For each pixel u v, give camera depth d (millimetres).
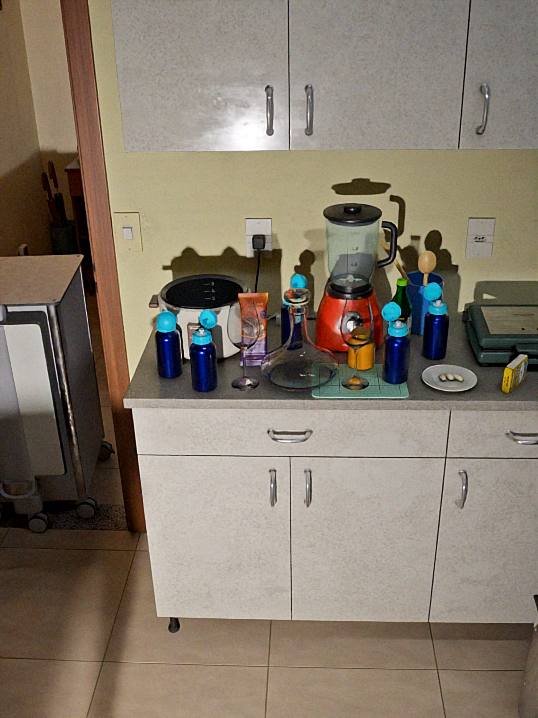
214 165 2196
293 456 2025
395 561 2167
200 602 2272
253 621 2420
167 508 2118
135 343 2467
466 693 2162
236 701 2156
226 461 2038
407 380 2003
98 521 2868
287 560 2183
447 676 2216
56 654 2313
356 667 2253
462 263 2295
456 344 2180
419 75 1767
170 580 2238
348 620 2278
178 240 2303
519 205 2207
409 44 1737
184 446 2022
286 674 2236
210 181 2218
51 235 4877
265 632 2379
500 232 2246
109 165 2209
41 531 2806
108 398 3672
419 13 1706
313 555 2170
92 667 2269
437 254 2286
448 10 1701
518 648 2299
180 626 2407
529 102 1782
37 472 2657
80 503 2852
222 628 2397
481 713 2101
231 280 2184
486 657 2273
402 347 1928
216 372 1966
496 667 2239
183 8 1724
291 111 1817
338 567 2186
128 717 2114
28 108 4447
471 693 2161
